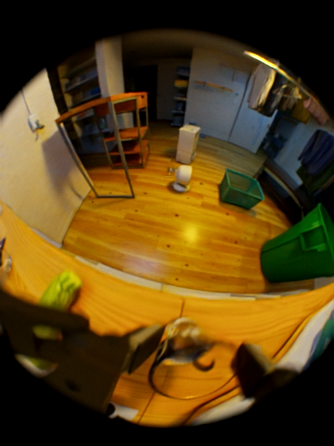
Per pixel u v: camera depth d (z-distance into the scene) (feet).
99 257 2.950
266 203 4.260
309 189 1.706
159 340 0.166
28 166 1.157
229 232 3.484
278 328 0.208
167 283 2.775
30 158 1.118
